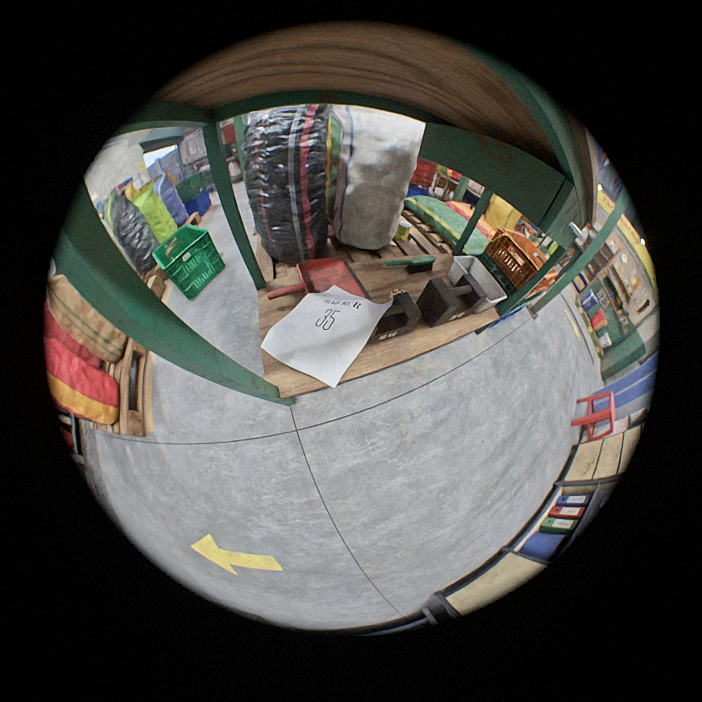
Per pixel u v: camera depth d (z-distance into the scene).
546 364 0.762
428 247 0.942
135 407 0.388
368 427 0.584
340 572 0.210
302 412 0.592
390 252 0.864
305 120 0.246
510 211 0.984
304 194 0.484
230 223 0.353
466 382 0.690
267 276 0.718
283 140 0.287
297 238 0.620
